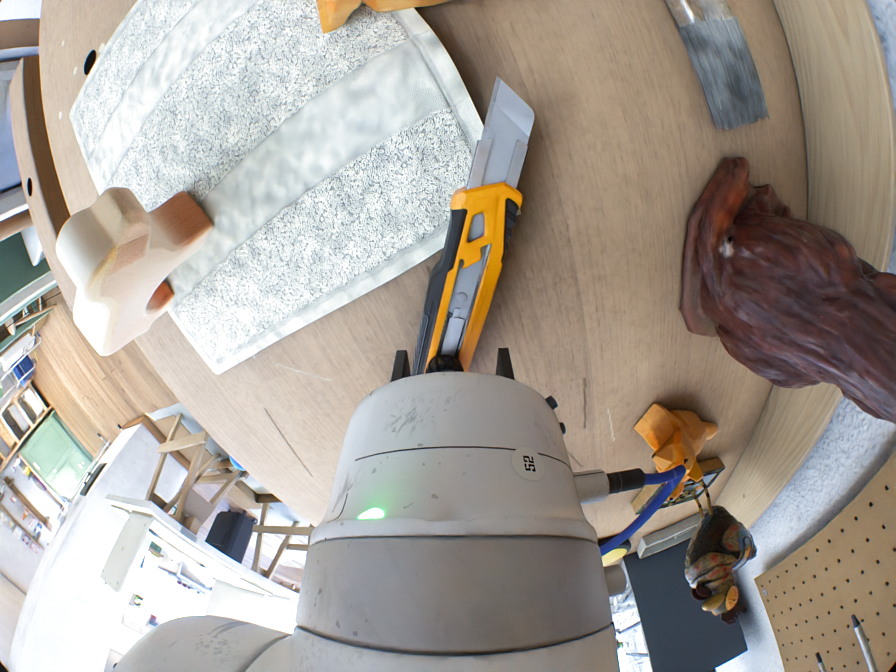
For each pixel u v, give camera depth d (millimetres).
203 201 123
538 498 64
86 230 55
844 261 59
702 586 151
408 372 129
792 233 79
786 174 107
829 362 70
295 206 128
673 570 331
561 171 125
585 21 86
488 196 115
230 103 99
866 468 81
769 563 196
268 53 89
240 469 1292
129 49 65
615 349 175
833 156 73
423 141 115
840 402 124
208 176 116
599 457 231
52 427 1678
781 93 80
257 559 1574
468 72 103
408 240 138
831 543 91
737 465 267
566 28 89
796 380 93
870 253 67
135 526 692
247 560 3165
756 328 109
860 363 52
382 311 162
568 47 94
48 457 1480
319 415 203
